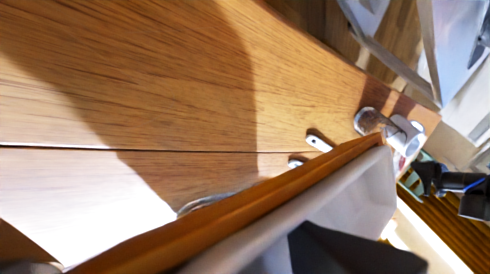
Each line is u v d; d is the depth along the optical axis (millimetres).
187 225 55
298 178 69
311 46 185
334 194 73
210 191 228
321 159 91
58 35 126
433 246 1692
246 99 180
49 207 175
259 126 204
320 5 693
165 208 216
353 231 131
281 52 173
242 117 189
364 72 249
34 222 178
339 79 228
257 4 150
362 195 139
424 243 1757
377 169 125
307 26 702
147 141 168
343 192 115
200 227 50
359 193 131
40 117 142
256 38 159
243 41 156
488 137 1119
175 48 143
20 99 136
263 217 62
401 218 1863
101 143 159
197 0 136
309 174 72
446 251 1609
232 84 168
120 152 166
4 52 125
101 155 163
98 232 203
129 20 131
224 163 212
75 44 129
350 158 94
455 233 1265
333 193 72
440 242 1622
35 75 132
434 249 1696
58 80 135
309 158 292
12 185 159
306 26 700
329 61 205
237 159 217
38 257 143
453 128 1237
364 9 678
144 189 192
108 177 175
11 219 172
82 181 170
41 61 130
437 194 380
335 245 51
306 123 240
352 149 93
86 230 198
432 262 1766
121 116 153
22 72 130
